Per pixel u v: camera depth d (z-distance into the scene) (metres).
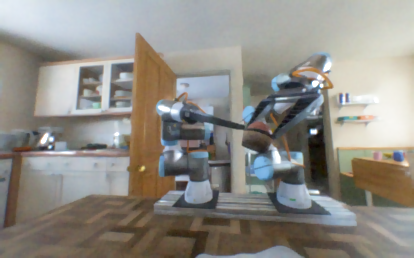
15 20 1.515
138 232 0.464
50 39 1.806
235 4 1.365
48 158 1.518
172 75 1.907
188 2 1.339
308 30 1.709
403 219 0.518
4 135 1.661
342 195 2.182
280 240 0.420
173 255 0.371
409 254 0.365
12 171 1.508
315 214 0.487
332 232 0.452
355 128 2.274
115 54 2.141
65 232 0.469
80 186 1.444
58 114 1.859
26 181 1.531
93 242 0.422
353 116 2.140
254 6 1.388
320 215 0.497
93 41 1.852
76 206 0.652
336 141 2.291
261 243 0.409
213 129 4.180
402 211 0.573
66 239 0.436
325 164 3.613
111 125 2.099
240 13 1.464
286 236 0.437
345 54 2.217
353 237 0.429
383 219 0.520
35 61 2.107
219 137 4.337
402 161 1.515
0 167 1.432
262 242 0.413
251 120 0.346
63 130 2.198
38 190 1.502
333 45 1.995
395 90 2.254
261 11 1.444
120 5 1.360
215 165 2.123
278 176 0.512
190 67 2.037
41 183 1.505
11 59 1.876
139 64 1.217
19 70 1.945
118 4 1.350
